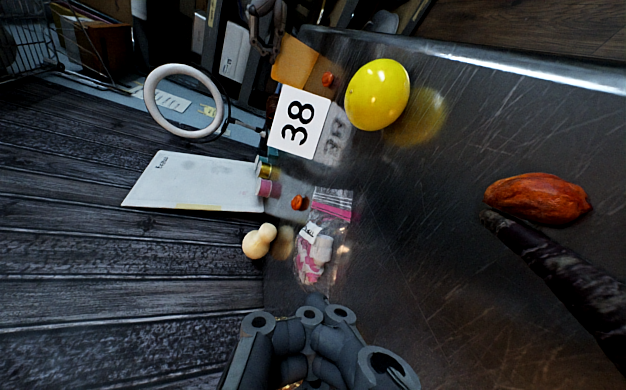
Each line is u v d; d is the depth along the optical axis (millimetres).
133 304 386
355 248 234
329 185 316
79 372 301
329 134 351
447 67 177
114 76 956
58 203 453
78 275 379
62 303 344
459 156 153
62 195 469
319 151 373
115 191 537
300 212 393
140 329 365
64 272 373
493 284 121
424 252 162
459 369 127
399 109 189
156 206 538
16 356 287
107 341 336
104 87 847
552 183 99
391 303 179
